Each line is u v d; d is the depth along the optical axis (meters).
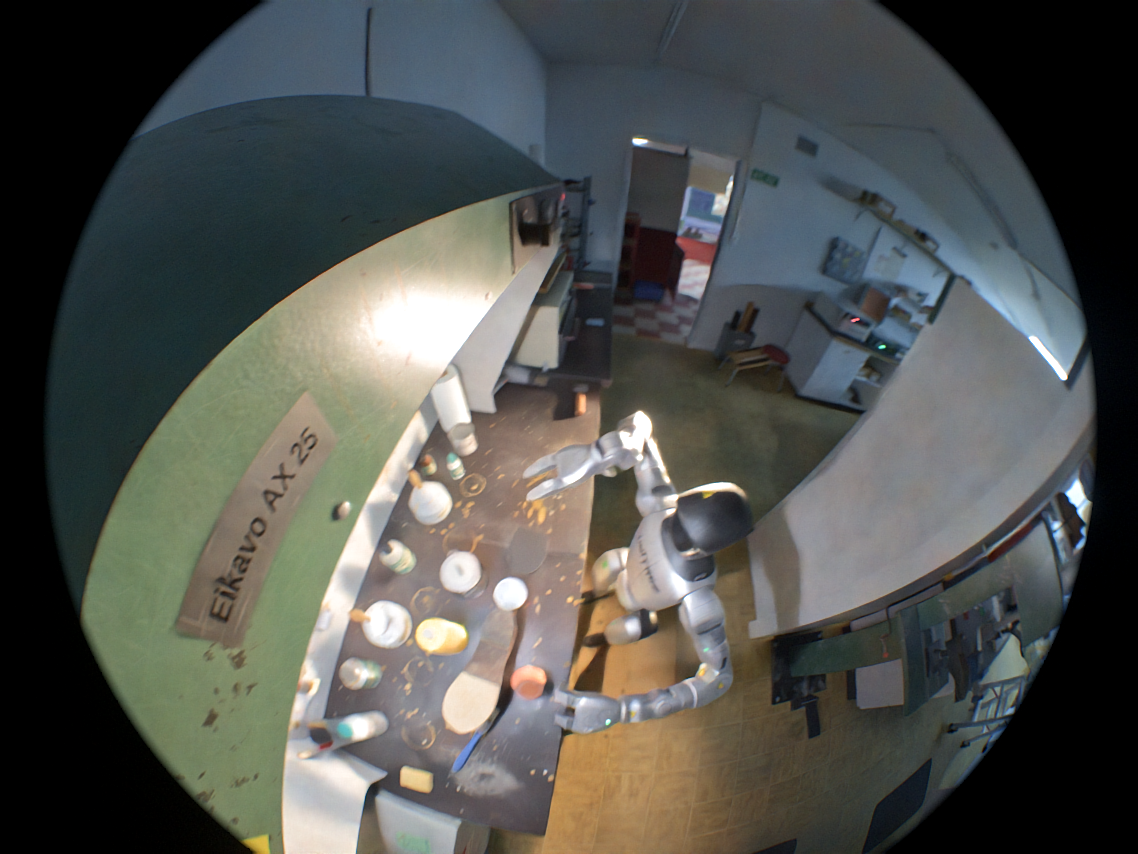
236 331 0.053
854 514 0.853
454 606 0.646
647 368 2.866
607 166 1.969
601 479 1.988
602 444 0.579
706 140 1.625
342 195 0.103
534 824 0.277
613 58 1.108
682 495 0.455
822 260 2.112
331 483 0.107
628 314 3.658
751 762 0.755
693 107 1.420
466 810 0.285
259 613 0.059
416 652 0.551
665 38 0.677
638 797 0.708
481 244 0.225
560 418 1.101
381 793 0.274
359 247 0.100
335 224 0.094
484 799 0.316
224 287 0.051
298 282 0.074
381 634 0.508
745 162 1.672
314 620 0.087
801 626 0.956
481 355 0.912
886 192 1.277
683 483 1.990
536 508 0.854
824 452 2.244
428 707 0.462
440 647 0.450
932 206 0.996
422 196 0.151
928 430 0.537
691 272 5.322
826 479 1.068
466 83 0.641
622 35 0.753
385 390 0.142
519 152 0.448
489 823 0.267
